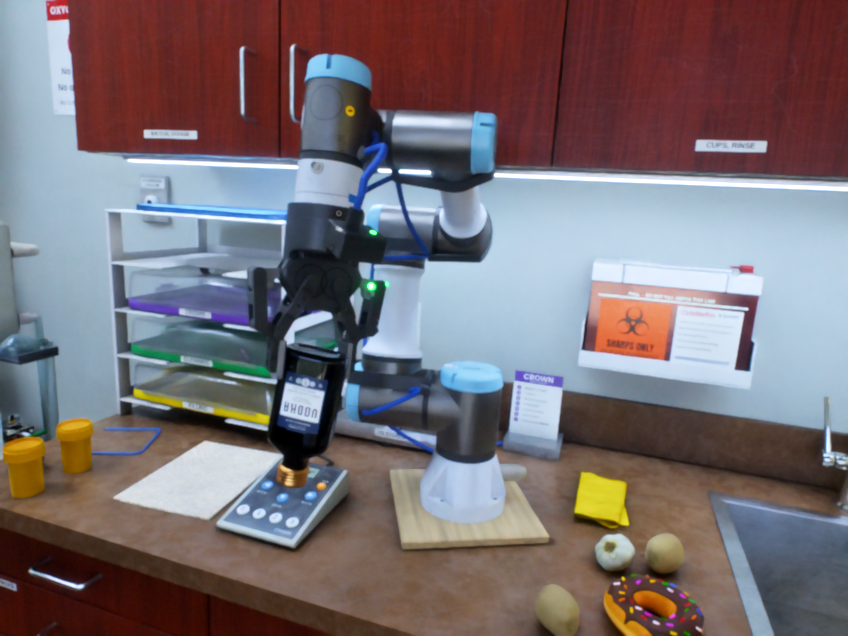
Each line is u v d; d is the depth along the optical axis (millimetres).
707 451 1017
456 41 727
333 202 514
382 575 675
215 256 1213
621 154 688
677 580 697
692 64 647
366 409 787
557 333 1082
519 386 1057
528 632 597
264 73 822
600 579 690
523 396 1056
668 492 918
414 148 585
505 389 1120
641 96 669
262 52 818
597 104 686
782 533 881
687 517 844
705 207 962
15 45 1387
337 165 512
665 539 701
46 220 1457
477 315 1127
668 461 1034
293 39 799
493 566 704
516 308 1099
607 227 1019
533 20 693
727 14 627
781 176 655
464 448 772
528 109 713
